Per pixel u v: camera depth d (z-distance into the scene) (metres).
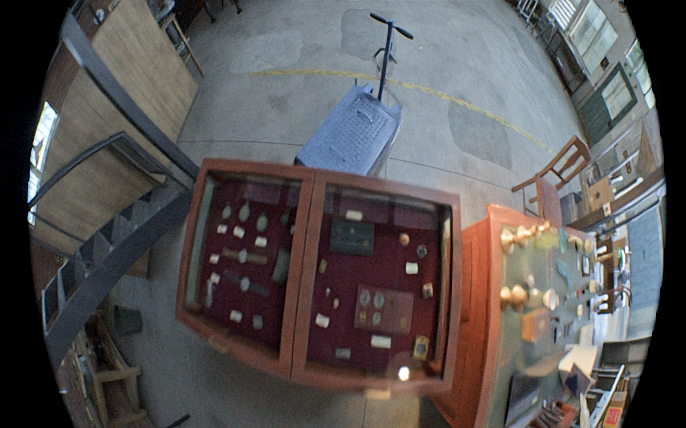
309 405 1.177
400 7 2.336
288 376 0.484
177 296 0.524
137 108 0.708
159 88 1.271
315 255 0.573
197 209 0.618
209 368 1.197
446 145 1.698
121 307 0.961
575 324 0.542
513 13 3.029
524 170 1.662
